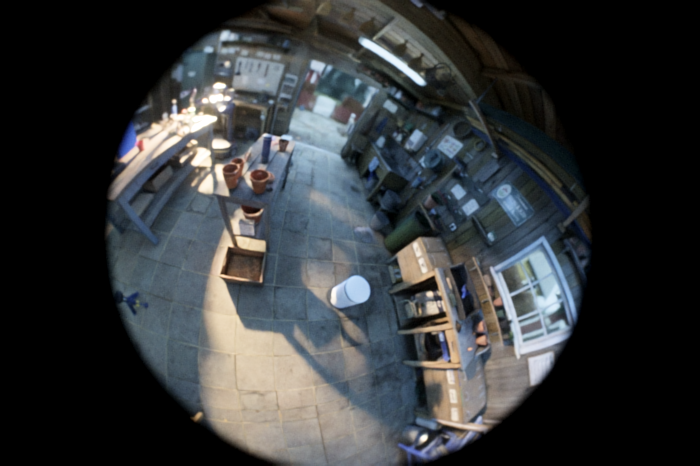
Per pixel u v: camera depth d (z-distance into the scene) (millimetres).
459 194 1658
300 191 2237
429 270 1475
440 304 1481
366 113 2751
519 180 884
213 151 1504
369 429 636
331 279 1637
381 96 2398
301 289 1403
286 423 495
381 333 1477
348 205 2605
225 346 725
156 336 354
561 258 426
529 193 788
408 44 766
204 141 1762
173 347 421
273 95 2041
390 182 2608
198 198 1265
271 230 1617
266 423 426
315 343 1130
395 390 1039
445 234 1812
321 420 619
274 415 513
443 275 1280
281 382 760
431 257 1519
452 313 1017
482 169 1329
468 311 1086
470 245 1441
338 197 2607
